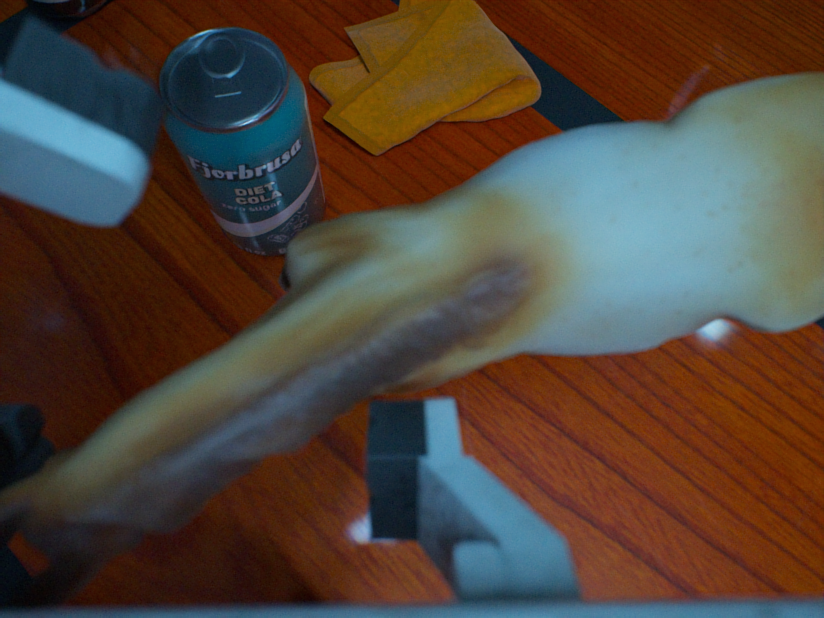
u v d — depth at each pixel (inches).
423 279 3.95
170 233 14.24
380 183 14.93
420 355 3.76
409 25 16.58
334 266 4.34
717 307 4.37
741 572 12.02
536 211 4.33
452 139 15.47
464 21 16.08
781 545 12.23
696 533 12.26
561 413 13.04
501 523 2.93
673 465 12.73
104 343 13.24
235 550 11.84
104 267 13.88
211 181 10.83
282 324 3.65
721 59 16.73
